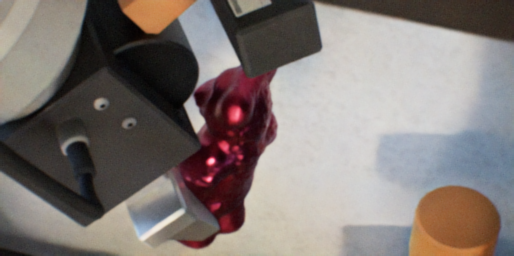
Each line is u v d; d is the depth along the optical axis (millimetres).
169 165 554
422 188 764
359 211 792
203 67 738
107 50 513
